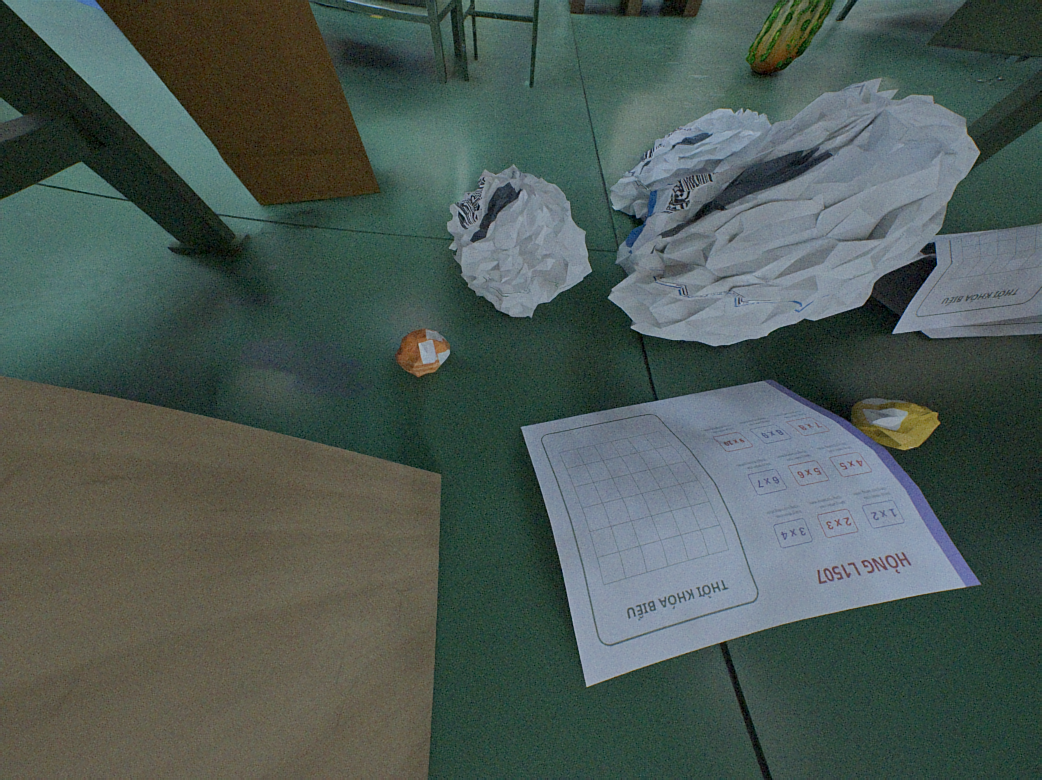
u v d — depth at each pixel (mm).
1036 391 520
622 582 312
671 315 465
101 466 145
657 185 719
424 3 1308
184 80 578
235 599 170
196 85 585
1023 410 499
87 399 147
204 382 453
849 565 350
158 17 536
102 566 139
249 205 730
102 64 1076
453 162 945
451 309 571
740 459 382
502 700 281
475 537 352
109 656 137
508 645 301
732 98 1423
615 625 303
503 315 569
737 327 455
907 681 314
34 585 128
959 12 493
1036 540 395
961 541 387
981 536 392
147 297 542
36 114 454
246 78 597
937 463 441
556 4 2696
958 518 402
